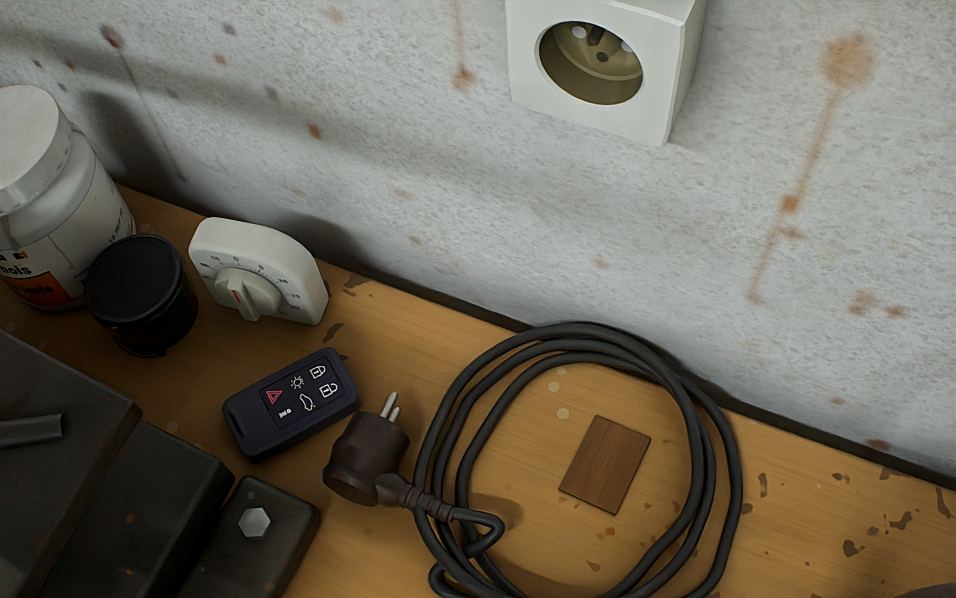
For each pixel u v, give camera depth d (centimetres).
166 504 43.2
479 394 50.6
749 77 32.3
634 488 47.9
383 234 55.0
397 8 37.4
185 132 55.0
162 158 59.6
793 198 36.6
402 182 49.0
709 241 41.6
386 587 45.5
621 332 52.4
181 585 43.8
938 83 28.3
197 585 43.7
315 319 53.3
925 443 47.8
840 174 34.2
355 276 56.0
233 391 52.0
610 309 50.8
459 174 46.0
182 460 44.5
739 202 38.4
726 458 48.1
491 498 48.0
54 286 52.7
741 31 30.6
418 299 54.9
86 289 51.0
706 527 46.5
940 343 39.9
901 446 49.2
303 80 44.8
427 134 44.3
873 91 30.0
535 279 51.6
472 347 52.9
